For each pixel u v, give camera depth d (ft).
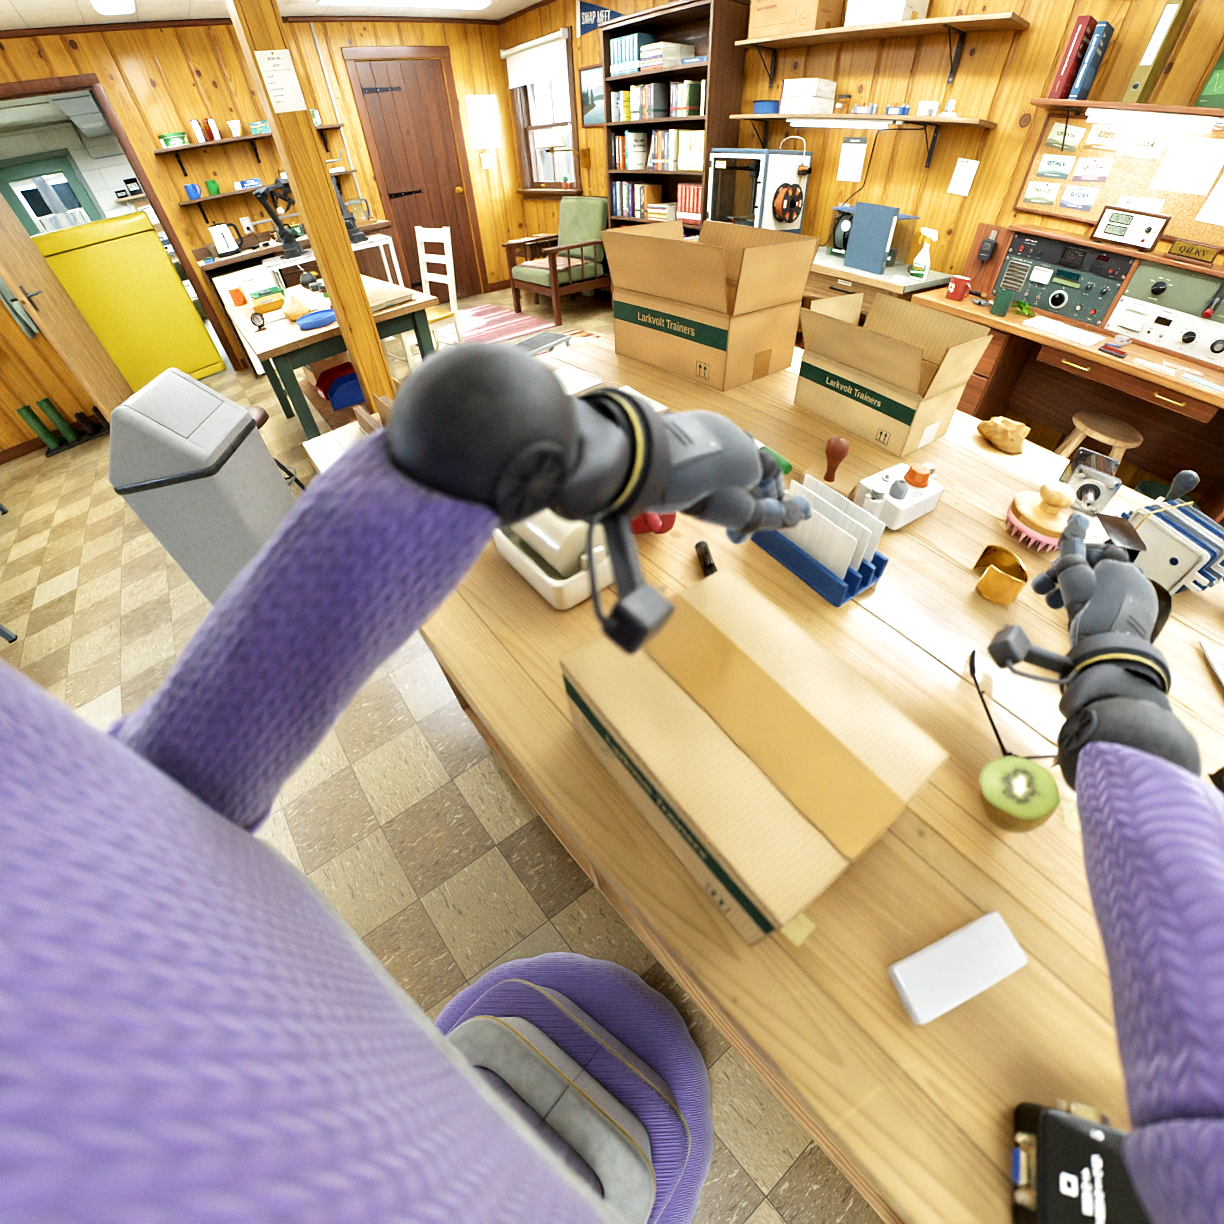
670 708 0.964
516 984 2.026
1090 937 0.850
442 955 3.319
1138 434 5.503
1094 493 1.750
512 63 11.290
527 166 13.490
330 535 0.496
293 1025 0.307
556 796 1.141
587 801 1.131
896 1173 0.645
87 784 0.344
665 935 0.932
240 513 4.662
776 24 6.283
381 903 3.558
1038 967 0.827
